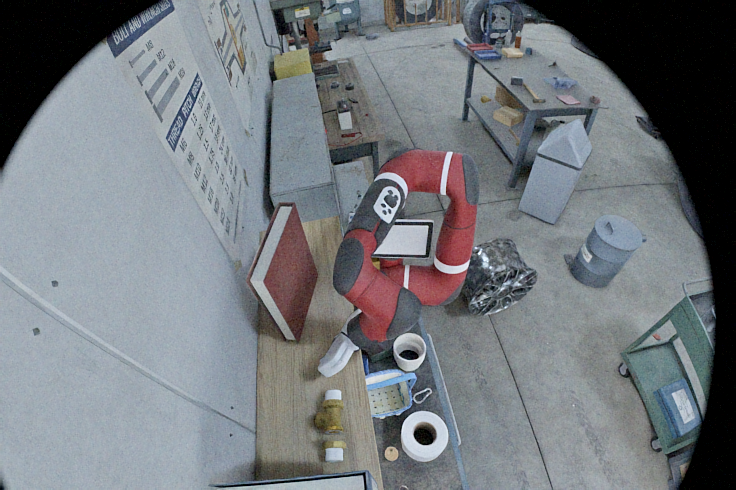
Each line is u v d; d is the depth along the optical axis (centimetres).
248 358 86.4
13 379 24.9
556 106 236.9
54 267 31.5
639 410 194.4
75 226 35.1
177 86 65.5
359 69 508.2
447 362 233.4
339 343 77.4
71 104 34.3
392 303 61.6
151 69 54.8
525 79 265.5
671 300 228.3
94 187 38.9
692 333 139.1
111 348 38.9
